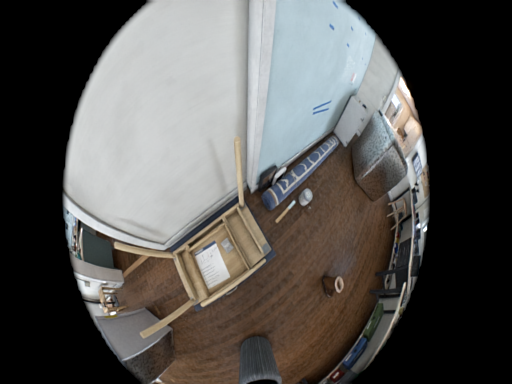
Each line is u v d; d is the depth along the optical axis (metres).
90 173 0.123
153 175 0.432
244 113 0.546
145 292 0.771
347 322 0.618
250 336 0.723
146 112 0.245
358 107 0.912
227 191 1.042
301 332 0.701
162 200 0.577
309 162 1.159
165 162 0.443
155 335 0.429
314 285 0.872
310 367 0.453
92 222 0.174
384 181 0.777
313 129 1.038
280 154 0.979
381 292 0.432
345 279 0.844
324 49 0.296
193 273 0.895
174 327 0.686
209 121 0.461
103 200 0.234
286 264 0.960
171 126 0.356
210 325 0.751
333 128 1.518
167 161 0.448
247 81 0.412
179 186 0.610
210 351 0.630
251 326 0.763
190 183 0.660
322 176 1.266
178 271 0.889
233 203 1.141
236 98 0.453
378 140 0.692
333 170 1.305
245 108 0.525
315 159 1.180
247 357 0.471
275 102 0.493
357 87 0.885
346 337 0.514
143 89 0.185
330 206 1.139
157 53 0.137
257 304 0.842
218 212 1.111
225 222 0.976
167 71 0.205
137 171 0.349
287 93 0.483
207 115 0.433
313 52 0.311
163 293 0.811
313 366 0.448
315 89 0.556
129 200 0.385
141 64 0.123
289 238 1.038
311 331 0.687
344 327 0.600
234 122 0.553
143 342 0.251
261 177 0.982
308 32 0.210
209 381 0.412
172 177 0.530
